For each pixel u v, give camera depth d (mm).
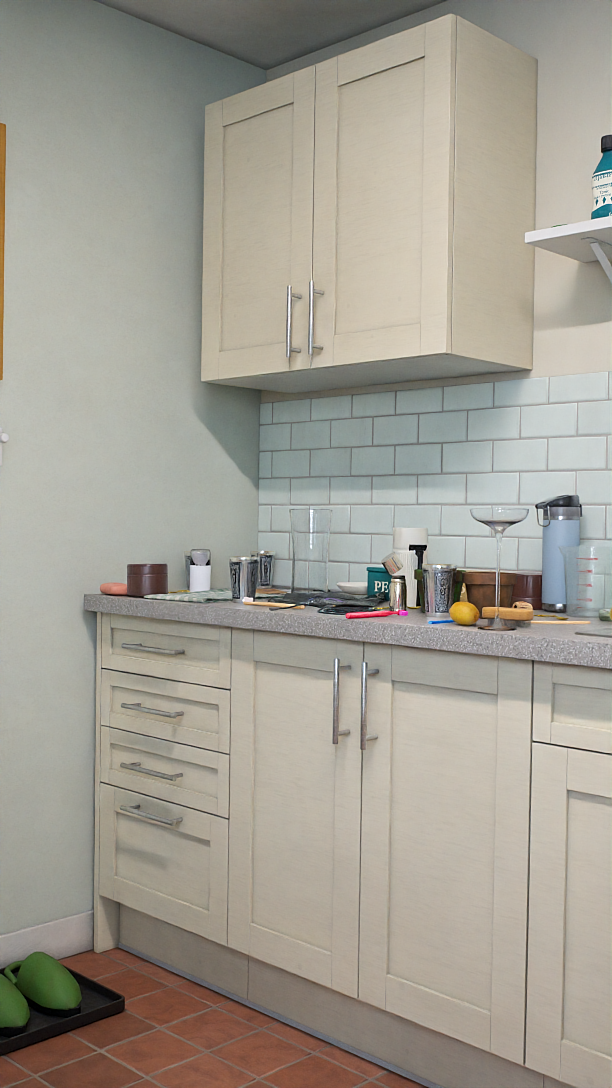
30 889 2761
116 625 2795
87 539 2857
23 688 2734
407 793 2161
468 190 2437
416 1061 2220
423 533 2580
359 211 2576
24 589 2730
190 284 3076
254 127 2819
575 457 2546
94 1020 2456
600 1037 1874
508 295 2554
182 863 2632
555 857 1924
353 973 2248
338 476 3055
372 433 2970
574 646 1853
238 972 2583
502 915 2000
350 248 2595
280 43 3071
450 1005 2081
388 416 2931
